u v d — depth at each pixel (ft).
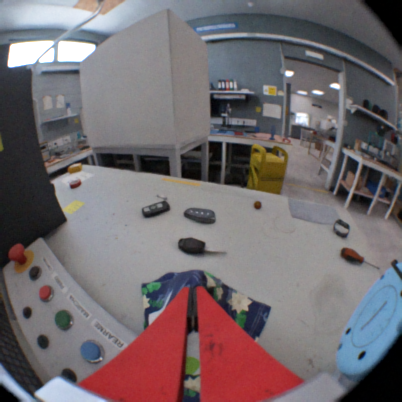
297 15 2.239
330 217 0.978
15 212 0.714
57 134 5.619
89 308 0.403
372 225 2.921
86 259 0.843
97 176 2.222
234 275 0.732
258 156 3.906
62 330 0.282
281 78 5.069
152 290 0.637
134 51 1.955
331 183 5.863
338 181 5.225
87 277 0.720
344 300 0.340
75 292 0.453
